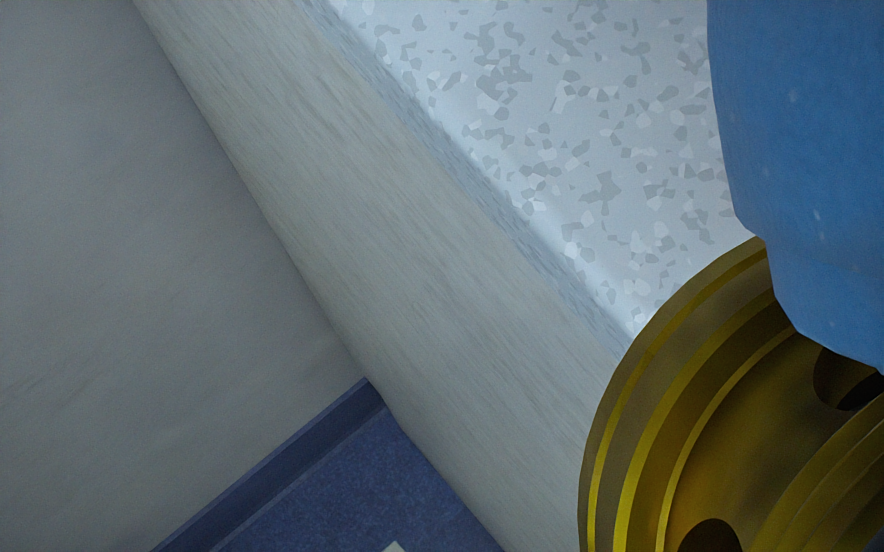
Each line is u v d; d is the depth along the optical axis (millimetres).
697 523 71
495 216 262
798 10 51
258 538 1053
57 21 560
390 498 1051
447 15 252
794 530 58
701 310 76
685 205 240
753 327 73
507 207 249
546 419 394
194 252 751
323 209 499
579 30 249
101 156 641
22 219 637
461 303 379
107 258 703
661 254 238
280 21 318
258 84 419
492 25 251
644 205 241
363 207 411
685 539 72
